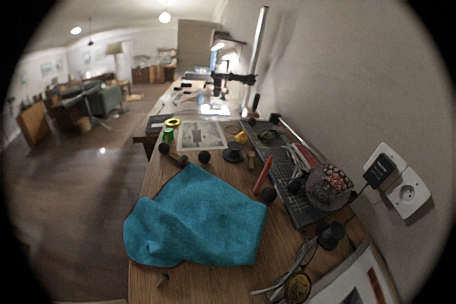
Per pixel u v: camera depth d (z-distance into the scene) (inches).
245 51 39.95
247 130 17.33
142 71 166.22
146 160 54.73
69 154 43.79
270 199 9.19
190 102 38.30
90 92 51.91
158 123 24.99
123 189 40.70
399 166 5.58
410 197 4.45
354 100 10.42
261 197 9.78
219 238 6.63
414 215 3.91
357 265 5.04
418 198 3.55
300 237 7.73
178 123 16.71
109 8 52.54
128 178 45.06
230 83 60.98
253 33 32.28
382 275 3.67
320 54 13.40
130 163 51.23
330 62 12.27
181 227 6.31
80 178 36.90
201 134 15.97
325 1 8.58
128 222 6.37
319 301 3.74
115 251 24.02
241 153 13.94
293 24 16.39
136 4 66.22
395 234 5.26
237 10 44.21
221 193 9.22
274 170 12.02
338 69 11.45
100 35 103.32
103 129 67.51
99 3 35.71
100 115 82.44
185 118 29.15
